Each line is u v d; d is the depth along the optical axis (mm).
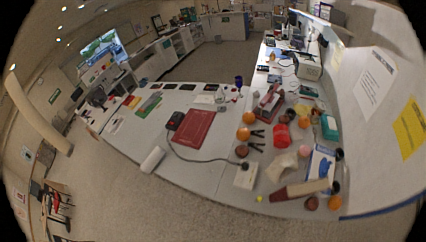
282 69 955
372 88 230
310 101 702
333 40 505
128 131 824
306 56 867
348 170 354
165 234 1023
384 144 159
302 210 377
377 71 179
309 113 599
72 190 1399
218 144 642
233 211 1119
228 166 565
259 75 941
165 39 2578
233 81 2372
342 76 477
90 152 1973
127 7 3978
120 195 1347
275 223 953
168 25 7651
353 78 367
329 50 598
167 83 1108
